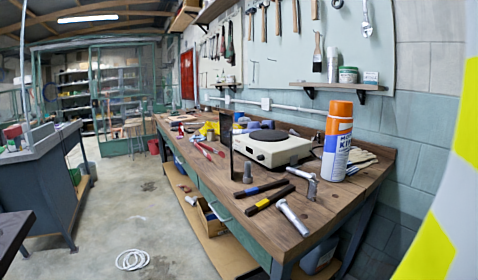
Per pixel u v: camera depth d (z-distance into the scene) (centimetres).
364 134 77.0
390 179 66.9
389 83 61.8
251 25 135.0
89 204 160.6
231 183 54.7
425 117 52.0
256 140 72.5
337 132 49.2
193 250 122.6
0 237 16.1
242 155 77.5
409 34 51.1
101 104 279.5
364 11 59.9
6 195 66.6
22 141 97.6
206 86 223.8
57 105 372.3
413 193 57.4
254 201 45.4
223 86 190.0
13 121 187.4
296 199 45.4
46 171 88.6
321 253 76.8
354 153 68.4
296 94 111.2
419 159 55.3
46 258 80.1
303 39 96.5
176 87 390.9
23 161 74.6
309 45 93.9
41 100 213.8
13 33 195.7
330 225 37.1
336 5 69.7
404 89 58.1
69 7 232.0
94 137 438.9
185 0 207.9
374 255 72.0
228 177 58.5
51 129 103.7
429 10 41.2
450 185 8.0
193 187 181.3
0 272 11.4
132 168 261.2
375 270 70.3
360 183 50.1
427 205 51.6
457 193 7.0
